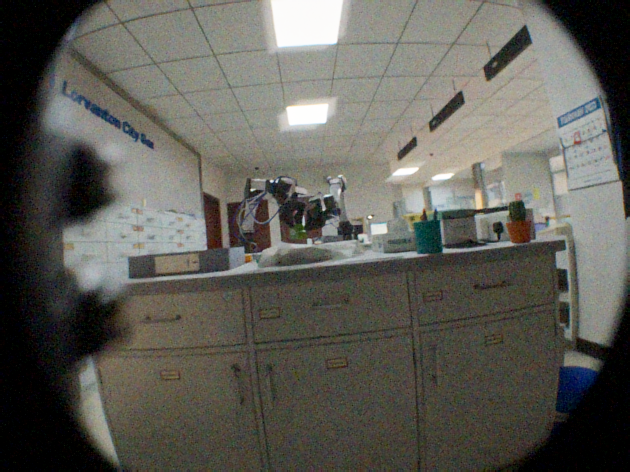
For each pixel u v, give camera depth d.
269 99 3.484
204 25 2.113
